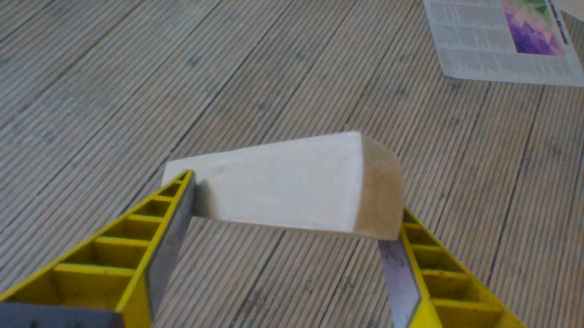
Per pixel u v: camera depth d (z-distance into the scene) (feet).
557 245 1.701
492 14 2.216
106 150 1.477
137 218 0.435
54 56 1.588
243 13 1.870
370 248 1.528
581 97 2.092
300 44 1.864
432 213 1.643
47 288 0.362
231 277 1.384
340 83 1.819
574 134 1.977
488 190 1.744
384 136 1.750
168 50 1.705
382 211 0.353
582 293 1.633
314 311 1.394
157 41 1.713
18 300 0.337
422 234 0.492
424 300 0.386
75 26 1.662
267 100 1.704
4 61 1.538
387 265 0.502
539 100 2.025
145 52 1.679
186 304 1.322
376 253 1.525
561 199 1.802
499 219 1.696
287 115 1.694
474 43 2.096
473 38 2.110
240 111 1.656
